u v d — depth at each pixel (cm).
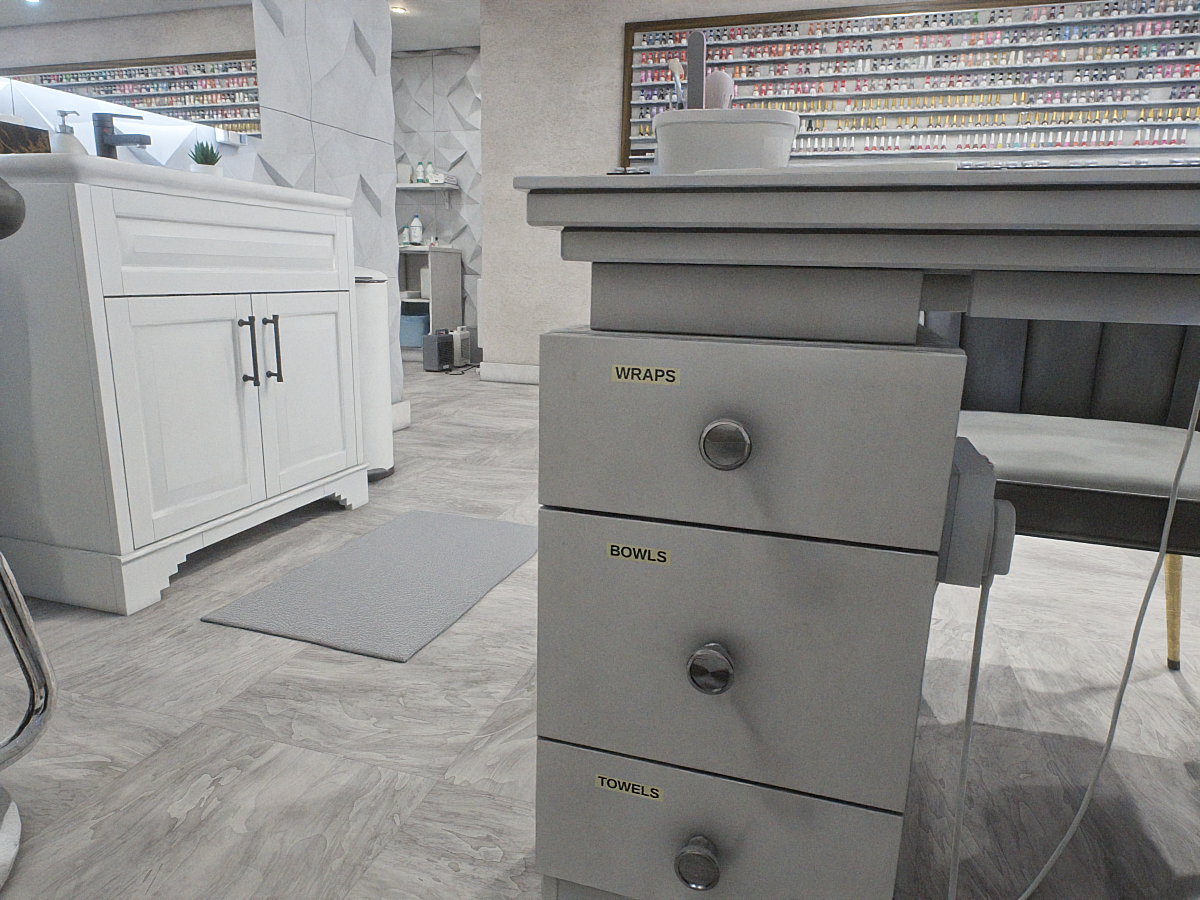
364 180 298.9
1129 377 134.9
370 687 131.4
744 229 51.2
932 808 104.8
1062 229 44.5
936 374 48.6
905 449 50.2
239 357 179.0
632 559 57.7
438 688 131.6
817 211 47.9
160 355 158.0
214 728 118.8
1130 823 102.8
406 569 181.9
